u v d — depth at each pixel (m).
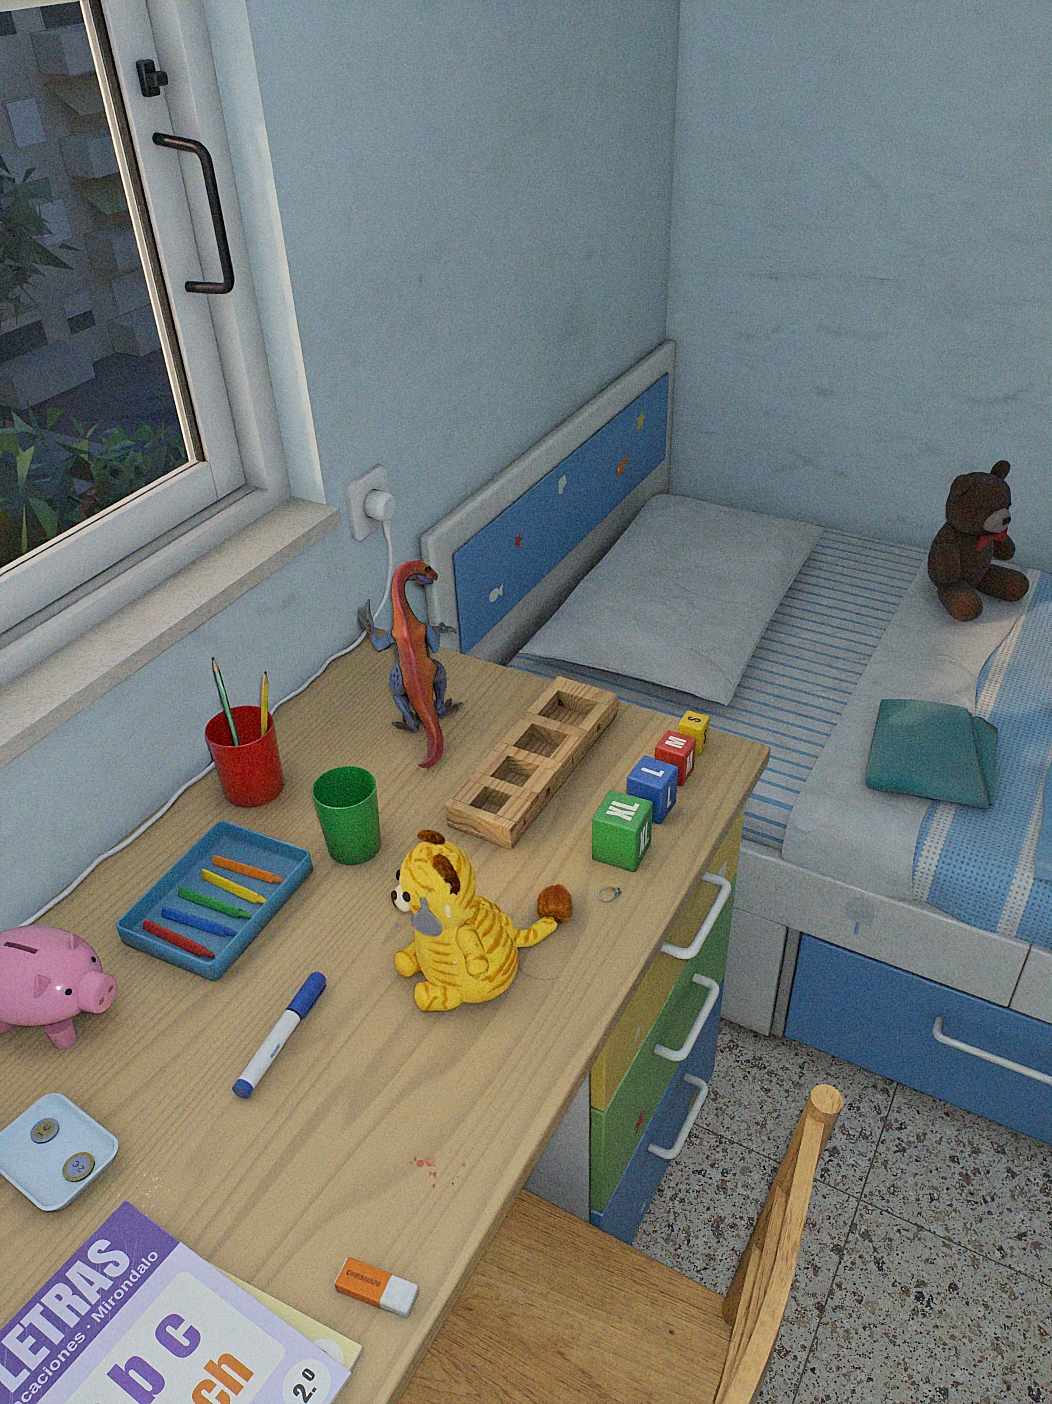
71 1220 0.892
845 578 2.086
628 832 1.143
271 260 1.239
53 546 1.181
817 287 2.044
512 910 1.140
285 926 1.132
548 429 1.901
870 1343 1.486
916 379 2.048
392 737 1.372
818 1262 1.573
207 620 1.276
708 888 1.338
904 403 2.083
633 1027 1.199
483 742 1.358
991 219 1.844
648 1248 1.596
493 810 1.249
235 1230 0.881
